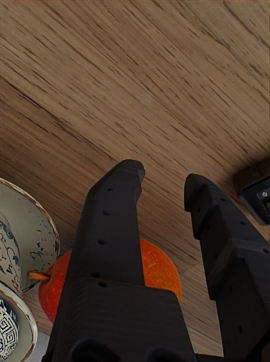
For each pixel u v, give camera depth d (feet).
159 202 0.850
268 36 0.650
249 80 0.694
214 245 0.368
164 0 0.611
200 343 1.177
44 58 0.657
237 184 0.781
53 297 0.749
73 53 0.654
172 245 0.928
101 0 0.608
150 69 0.675
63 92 0.694
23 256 0.885
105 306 0.204
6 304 0.641
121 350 0.181
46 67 0.666
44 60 0.659
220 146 0.772
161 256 0.807
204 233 0.394
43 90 0.690
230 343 0.318
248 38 0.650
